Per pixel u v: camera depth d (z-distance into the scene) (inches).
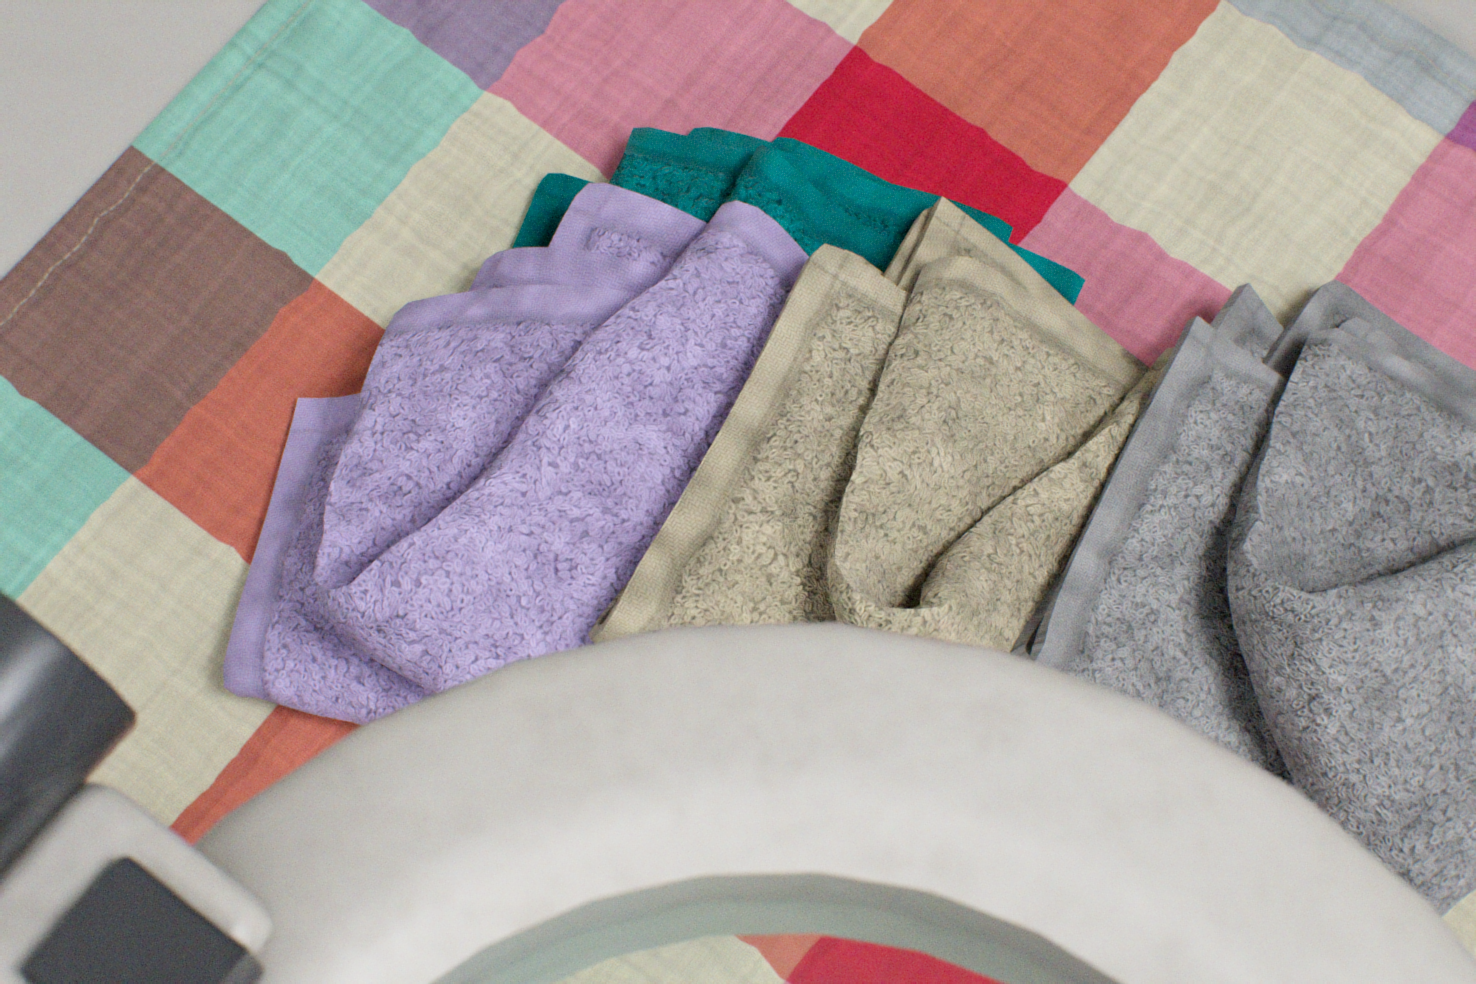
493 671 13.13
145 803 28.46
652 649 12.98
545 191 30.56
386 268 30.50
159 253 30.61
